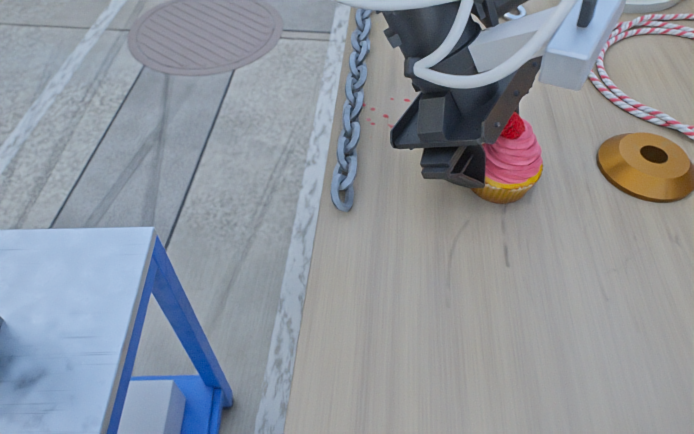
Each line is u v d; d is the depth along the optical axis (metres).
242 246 1.417
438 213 0.436
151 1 2.292
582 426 0.323
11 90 1.881
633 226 0.425
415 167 0.471
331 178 0.463
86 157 1.650
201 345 0.869
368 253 0.410
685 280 0.391
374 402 0.334
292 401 0.334
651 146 0.462
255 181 1.575
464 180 0.405
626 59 0.578
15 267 0.610
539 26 0.319
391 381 0.342
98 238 0.637
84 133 1.725
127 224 1.470
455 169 0.397
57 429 0.490
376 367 0.349
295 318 1.271
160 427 0.866
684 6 0.652
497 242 0.416
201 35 2.099
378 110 0.524
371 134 0.501
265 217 1.483
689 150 0.482
